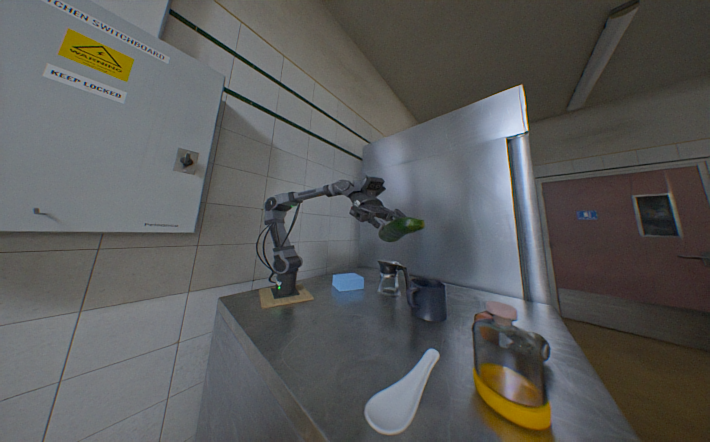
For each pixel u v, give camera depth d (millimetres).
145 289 504
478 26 1259
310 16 1070
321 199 1013
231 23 728
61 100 354
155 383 505
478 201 744
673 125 1637
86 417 422
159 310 521
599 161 1886
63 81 357
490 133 754
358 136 1329
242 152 722
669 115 1658
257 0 828
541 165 2181
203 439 428
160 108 458
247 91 755
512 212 666
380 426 190
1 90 312
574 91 1756
